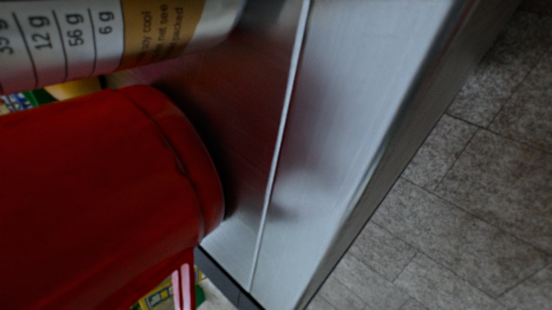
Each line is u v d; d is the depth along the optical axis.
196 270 2.740
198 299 3.863
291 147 0.104
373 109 0.076
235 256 0.189
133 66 0.074
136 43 0.062
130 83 0.174
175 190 0.123
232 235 0.177
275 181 0.121
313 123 0.092
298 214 0.120
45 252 0.091
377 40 0.067
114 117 0.119
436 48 0.061
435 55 0.062
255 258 0.171
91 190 0.101
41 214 0.091
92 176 0.103
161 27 0.063
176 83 0.138
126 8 0.055
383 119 0.075
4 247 0.085
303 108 0.092
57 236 0.093
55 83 0.062
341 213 0.103
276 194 0.124
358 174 0.089
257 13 0.087
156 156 0.119
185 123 0.134
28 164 0.095
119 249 0.107
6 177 0.091
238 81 0.107
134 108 0.125
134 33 0.060
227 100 0.117
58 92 0.201
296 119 0.096
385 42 0.066
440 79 0.080
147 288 0.132
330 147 0.092
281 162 0.112
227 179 0.148
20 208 0.089
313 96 0.087
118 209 0.106
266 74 0.096
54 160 0.099
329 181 0.099
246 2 0.082
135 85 0.148
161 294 2.623
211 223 0.150
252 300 0.223
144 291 0.131
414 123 0.091
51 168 0.097
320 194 0.105
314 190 0.106
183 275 0.152
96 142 0.109
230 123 0.123
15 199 0.089
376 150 0.082
